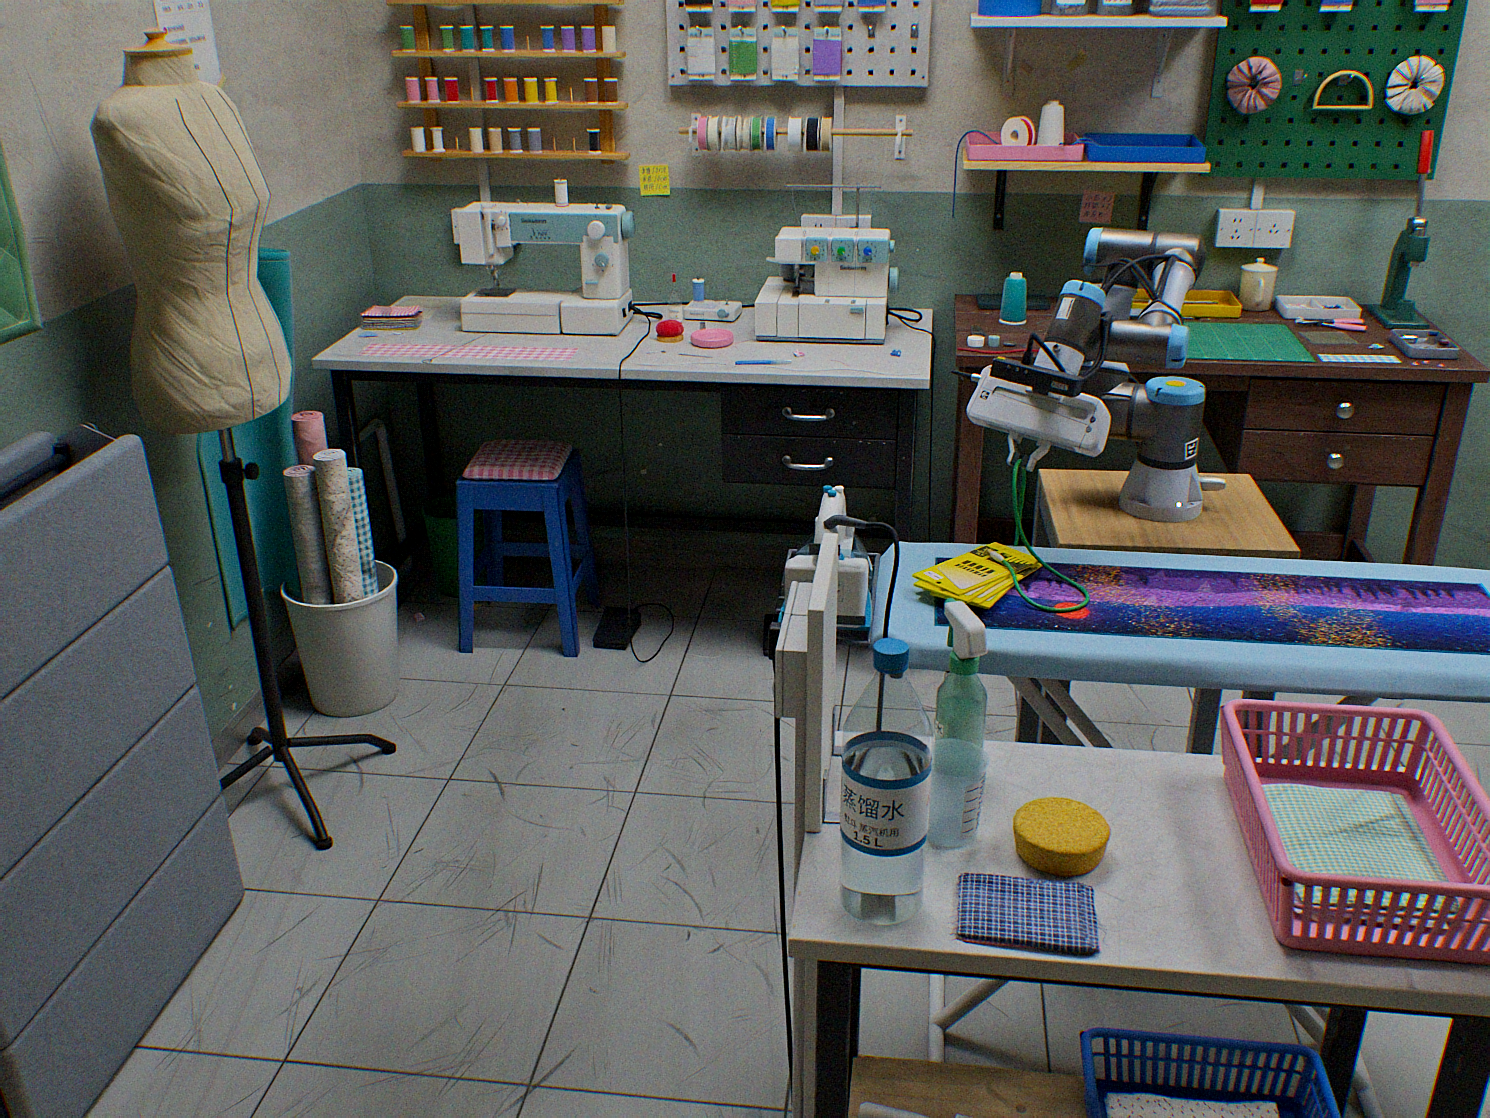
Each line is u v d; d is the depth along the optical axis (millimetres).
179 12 2661
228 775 2786
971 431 3060
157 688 2244
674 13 3245
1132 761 1665
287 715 3167
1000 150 3087
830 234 3165
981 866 1481
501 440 3444
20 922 1918
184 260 2298
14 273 2078
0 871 1874
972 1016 2276
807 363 3058
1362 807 1536
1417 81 3058
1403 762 2954
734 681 3294
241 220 2335
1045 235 3376
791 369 3008
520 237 3241
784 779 2914
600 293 3272
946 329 3506
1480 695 1675
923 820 1355
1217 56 3129
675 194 3454
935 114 3293
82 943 2061
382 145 3501
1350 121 3149
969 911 1400
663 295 3567
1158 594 1896
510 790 2884
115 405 2516
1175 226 3327
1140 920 1399
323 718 3154
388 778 2929
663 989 2339
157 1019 2284
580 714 3161
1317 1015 2272
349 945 2447
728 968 2385
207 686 2893
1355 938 1337
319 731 3103
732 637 3499
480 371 3080
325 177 3335
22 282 2095
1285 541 2078
